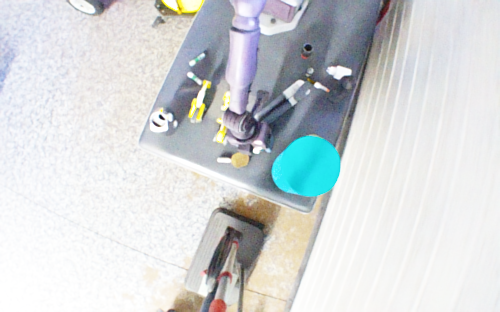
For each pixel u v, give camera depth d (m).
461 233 0.455
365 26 0.968
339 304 0.855
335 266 1.017
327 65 0.950
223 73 0.935
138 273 1.363
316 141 0.632
